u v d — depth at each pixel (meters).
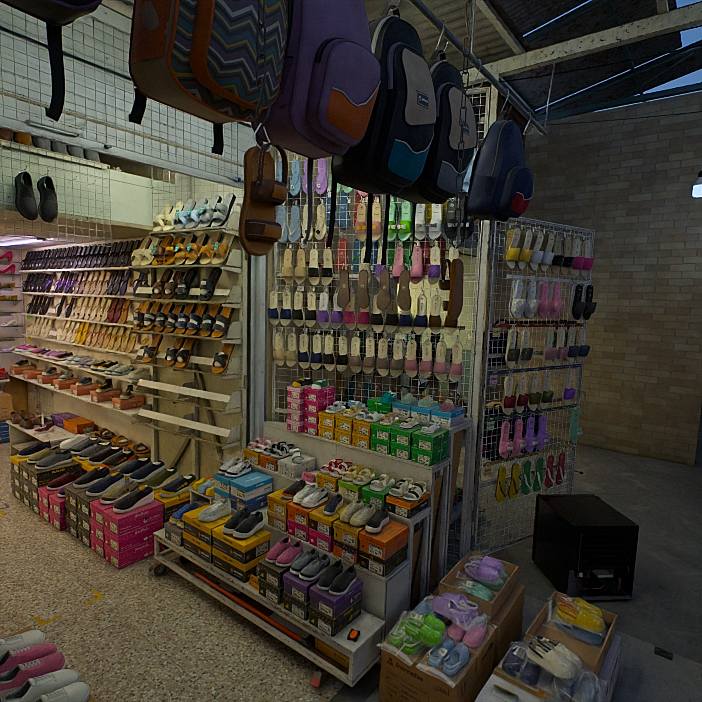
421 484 2.688
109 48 2.451
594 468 5.464
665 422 5.780
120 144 2.565
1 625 2.628
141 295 3.933
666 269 5.663
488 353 3.073
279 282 3.538
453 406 2.893
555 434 6.579
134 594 2.933
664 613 2.903
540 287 3.192
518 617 2.575
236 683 2.283
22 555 3.325
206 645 2.524
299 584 2.325
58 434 4.818
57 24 0.820
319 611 2.259
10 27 2.108
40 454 4.139
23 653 1.799
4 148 2.912
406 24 1.361
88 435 4.649
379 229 3.099
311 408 3.178
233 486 3.029
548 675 2.042
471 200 2.123
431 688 2.003
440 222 2.972
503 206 2.090
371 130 1.332
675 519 4.203
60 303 5.227
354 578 2.338
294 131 1.136
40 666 1.749
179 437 4.001
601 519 3.019
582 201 6.163
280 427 3.361
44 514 3.847
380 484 2.655
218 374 3.348
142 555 3.313
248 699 2.194
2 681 1.662
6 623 2.645
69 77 2.346
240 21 0.844
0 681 1.657
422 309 3.070
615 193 5.930
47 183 3.041
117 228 3.677
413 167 1.417
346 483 2.748
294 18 1.060
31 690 1.638
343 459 3.030
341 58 1.066
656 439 5.850
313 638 2.426
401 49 1.313
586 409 6.313
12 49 2.094
